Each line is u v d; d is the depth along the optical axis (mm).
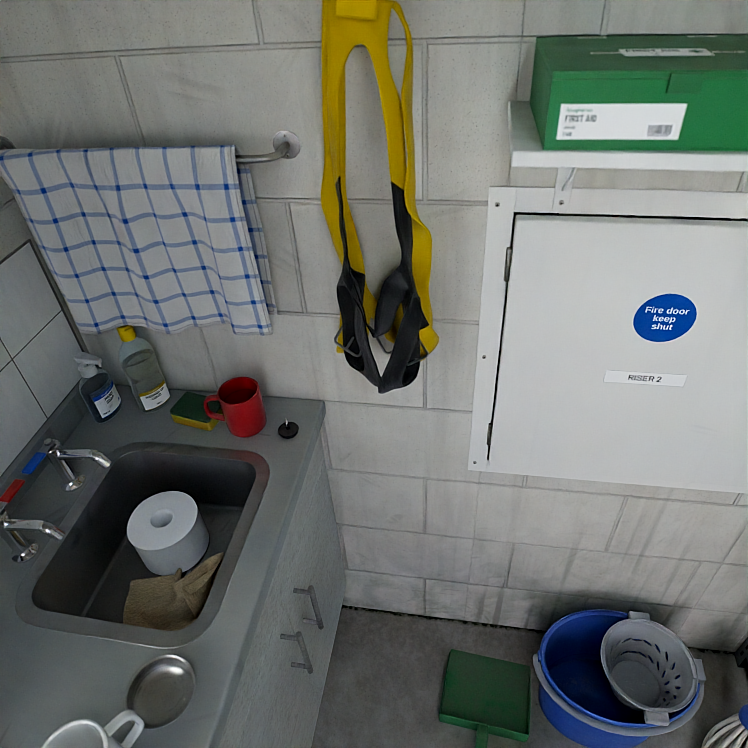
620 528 1315
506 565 1491
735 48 607
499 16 701
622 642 1430
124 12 768
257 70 791
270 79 796
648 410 1042
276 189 905
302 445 1098
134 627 831
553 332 966
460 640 1680
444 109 785
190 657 795
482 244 908
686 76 542
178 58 797
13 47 822
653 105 567
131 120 868
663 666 1400
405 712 1537
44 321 1077
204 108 838
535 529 1369
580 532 1349
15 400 1017
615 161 602
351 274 888
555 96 574
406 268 853
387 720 1524
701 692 1306
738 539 1274
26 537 966
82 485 1049
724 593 1419
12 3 781
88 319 1011
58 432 1117
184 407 1152
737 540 1277
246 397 1150
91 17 778
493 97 764
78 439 1143
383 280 983
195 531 1041
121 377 1258
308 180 886
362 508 1428
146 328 1149
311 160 864
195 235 906
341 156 799
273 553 922
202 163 814
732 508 1210
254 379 1193
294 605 1134
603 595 1511
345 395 1179
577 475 1217
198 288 976
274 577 996
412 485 1336
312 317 1061
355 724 1520
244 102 823
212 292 982
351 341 998
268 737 1013
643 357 968
